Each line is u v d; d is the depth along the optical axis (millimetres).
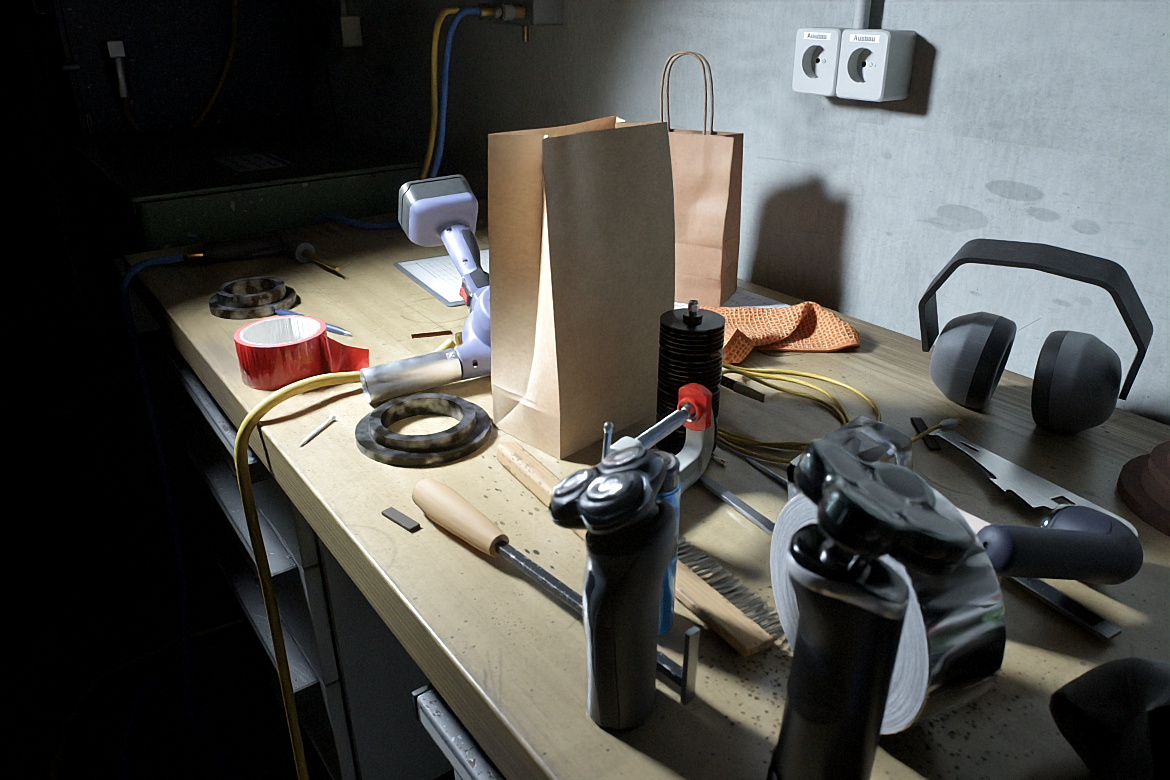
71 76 2103
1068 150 835
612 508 389
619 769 434
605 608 421
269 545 1015
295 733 931
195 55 2258
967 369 779
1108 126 799
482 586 572
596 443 756
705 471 711
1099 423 746
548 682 491
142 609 1823
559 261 670
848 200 1067
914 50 941
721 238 1040
